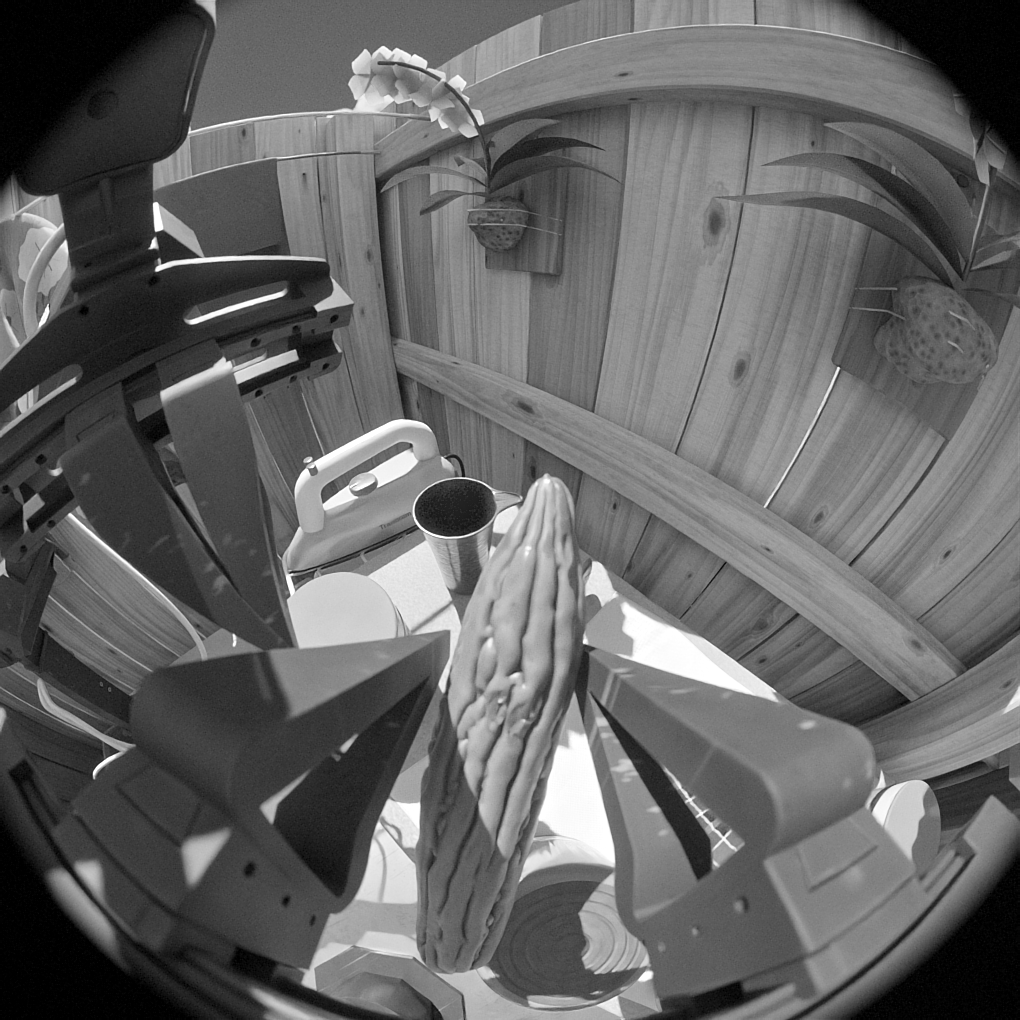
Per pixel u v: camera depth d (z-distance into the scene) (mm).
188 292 51
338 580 240
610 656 74
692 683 51
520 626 67
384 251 630
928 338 88
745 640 446
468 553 302
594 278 353
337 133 319
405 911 199
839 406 221
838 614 269
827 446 248
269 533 78
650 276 302
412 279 614
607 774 54
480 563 330
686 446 389
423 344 717
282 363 95
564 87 169
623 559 588
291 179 374
